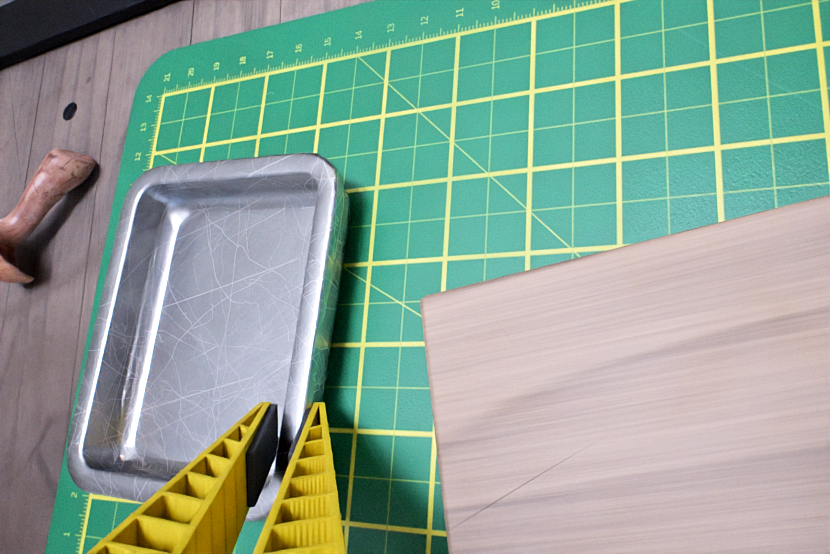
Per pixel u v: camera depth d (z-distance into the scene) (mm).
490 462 156
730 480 136
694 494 138
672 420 143
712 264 148
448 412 163
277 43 266
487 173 214
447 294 172
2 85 339
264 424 185
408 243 218
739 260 146
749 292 144
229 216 246
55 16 324
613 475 145
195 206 253
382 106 237
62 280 283
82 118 307
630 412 147
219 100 271
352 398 212
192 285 244
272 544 130
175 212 256
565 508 147
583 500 146
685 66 197
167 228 255
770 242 145
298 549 122
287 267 230
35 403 270
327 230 207
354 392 212
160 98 285
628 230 191
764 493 133
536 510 149
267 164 224
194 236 250
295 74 258
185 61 285
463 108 224
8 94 335
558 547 146
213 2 292
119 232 243
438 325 171
